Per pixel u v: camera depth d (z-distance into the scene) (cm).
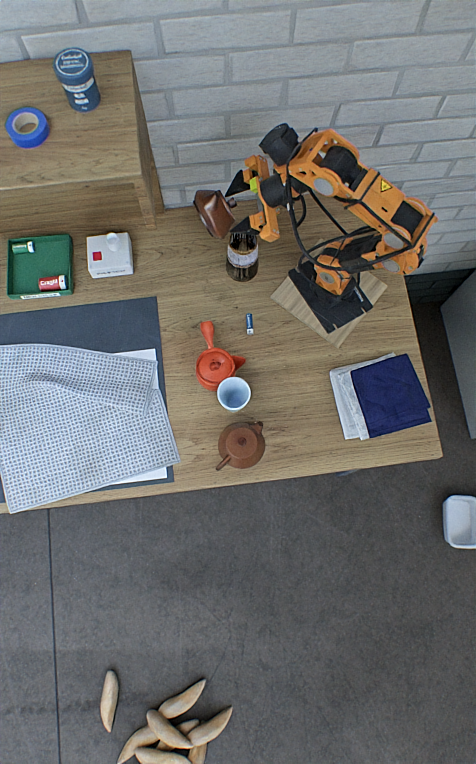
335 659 191.9
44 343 126.4
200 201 100.3
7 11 80.8
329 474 208.5
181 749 184.3
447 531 197.1
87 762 183.1
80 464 119.0
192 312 128.9
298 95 105.1
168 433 121.0
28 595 196.7
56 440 120.3
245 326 128.1
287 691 189.2
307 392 124.1
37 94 86.9
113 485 118.3
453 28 93.8
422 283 205.8
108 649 192.3
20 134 82.7
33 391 122.7
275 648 192.7
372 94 107.2
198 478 119.1
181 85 98.9
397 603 196.8
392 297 130.2
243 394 119.2
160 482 118.5
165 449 120.0
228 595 197.2
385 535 202.9
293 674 190.6
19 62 88.5
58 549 200.9
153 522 203.6
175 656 191.9
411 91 107.6
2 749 183.9
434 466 209.5
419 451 120.8
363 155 125.9
